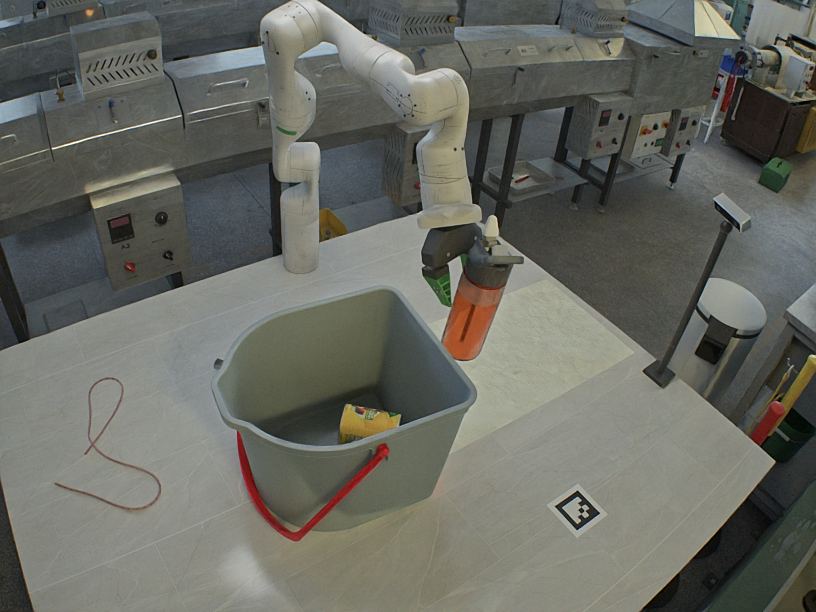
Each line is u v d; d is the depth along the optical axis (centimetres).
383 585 88.5
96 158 170.1
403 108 78.7
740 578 85.9
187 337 127.3
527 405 120.6
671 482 107.0
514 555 94.1
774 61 425.3
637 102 309.3
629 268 316.5
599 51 279.3
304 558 90.9
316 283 145.5
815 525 93.7
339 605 85.2
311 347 104.1
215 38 310.4
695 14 305.8
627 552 94.9
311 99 109.1
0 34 236.7
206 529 92.8
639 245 336.3
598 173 365.9
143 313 131.8
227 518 95.0
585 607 86.7
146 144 177.9
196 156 191.3
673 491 105.3
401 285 147.7
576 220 350.7
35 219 172.3
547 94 271.2
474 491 103.8
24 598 149.6
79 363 117.8
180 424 109.1
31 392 109.9
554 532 97.9
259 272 147.1
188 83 182.4
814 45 483.0
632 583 90.1
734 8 927.4
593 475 107.8
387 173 250.4
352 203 342.4
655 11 318.8
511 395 122.4
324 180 361.1
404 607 85.8
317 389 111.0
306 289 143.5
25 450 98.9
